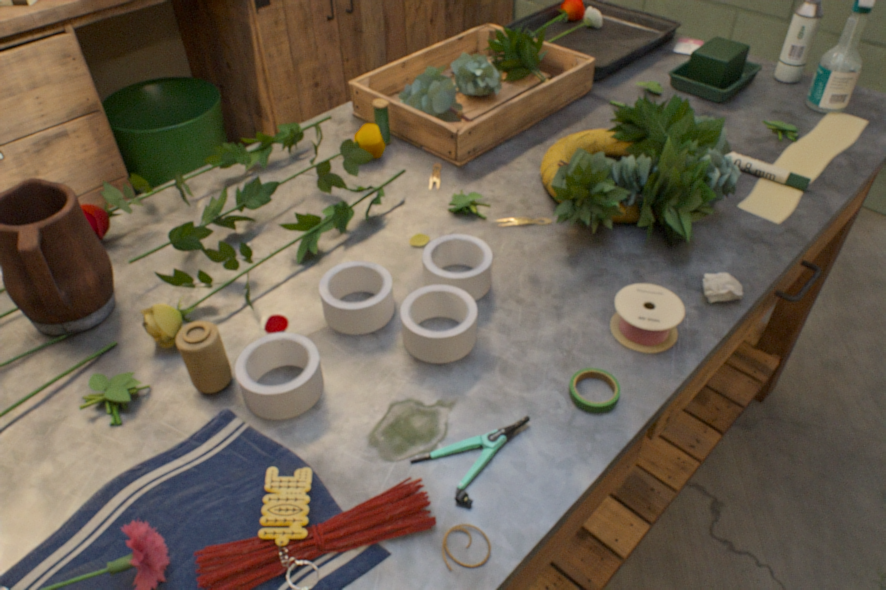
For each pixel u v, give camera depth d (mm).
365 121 1376
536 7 3281
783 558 1622
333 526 698
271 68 2498
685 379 866
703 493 1753
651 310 897
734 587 1572
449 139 1223
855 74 1327
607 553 1407
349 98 2840
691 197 1013
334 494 749
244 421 823
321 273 1029
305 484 733
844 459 1823
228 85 2729
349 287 987
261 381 871
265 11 2374
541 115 1365
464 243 1011
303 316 959
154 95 2729
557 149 1198
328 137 1334
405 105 1270
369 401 845
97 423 825
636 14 1713
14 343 927
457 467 773
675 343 912
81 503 745
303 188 1201
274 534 681
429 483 758
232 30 2493
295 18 2475
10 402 851
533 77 1503
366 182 1213
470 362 891
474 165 1251
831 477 1783
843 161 1247
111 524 724
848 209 1359
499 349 908
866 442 1863
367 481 761
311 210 1151
